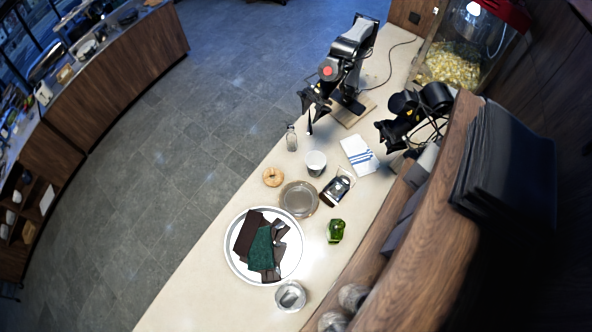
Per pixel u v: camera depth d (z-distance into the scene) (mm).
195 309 719
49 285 1290
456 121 346
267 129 2158
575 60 258
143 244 1655
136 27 1745
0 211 960
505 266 237
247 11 3161
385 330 216
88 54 1442
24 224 1362
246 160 2018
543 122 388
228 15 3125
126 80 2009
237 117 2220
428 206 282
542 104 412
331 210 905
